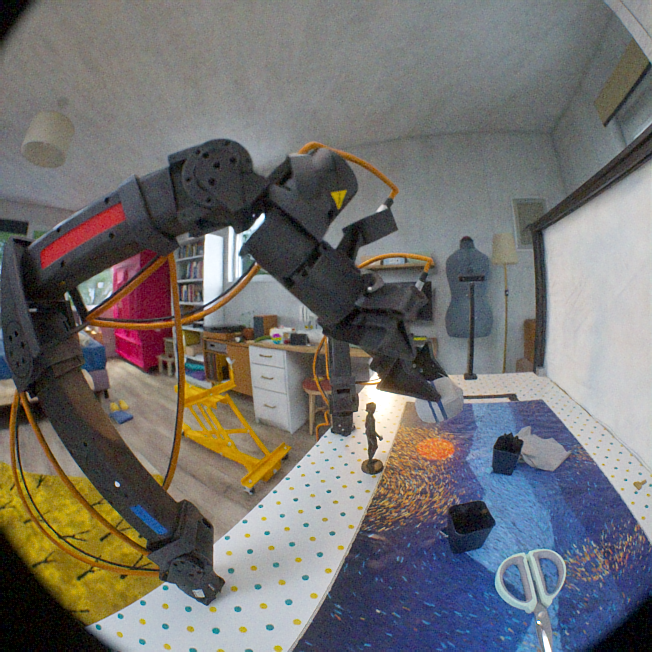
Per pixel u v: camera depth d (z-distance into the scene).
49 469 0.469
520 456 0.403
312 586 0.182
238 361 2.317
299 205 0.190
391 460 0.499
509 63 1.074
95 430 0.123
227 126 1.827
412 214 2.187
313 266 0.202
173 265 0.207
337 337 0.272
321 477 0.444
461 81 1.367
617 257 0.405
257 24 0.887
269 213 0.183
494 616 0.090
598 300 0.506
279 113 1.777
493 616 0.091
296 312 2.577
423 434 0.602
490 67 1.164
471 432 0.573
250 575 0.183
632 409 0.287
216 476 1.184
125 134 1.454
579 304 0.620
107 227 0.133
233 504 0.976
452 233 2.062
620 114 0.745
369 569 0.215
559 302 0.777
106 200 0.132
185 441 1.490
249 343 1.979
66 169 1.442
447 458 0.479
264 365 1.948
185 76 1.124
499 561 0.179
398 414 0.739
